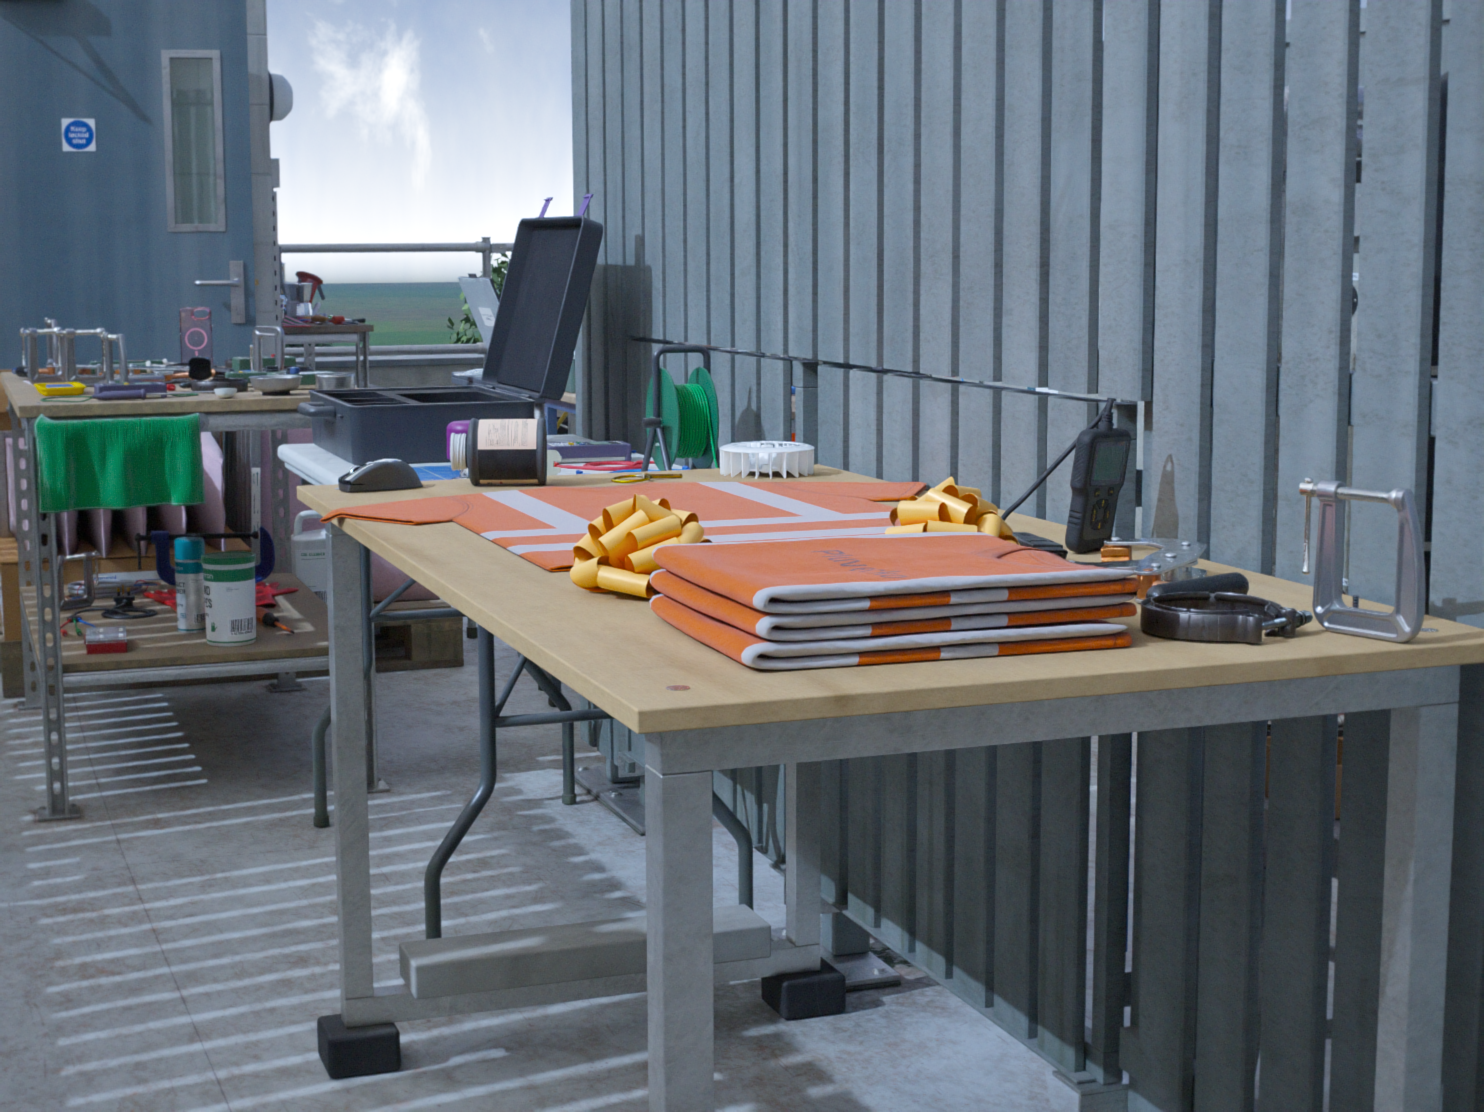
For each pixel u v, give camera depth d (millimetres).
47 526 4329
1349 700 1800
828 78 3168
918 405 2966
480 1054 3089
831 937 3463
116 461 4224
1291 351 2120
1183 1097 2391
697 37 3691
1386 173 1966
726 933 3156
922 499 2156
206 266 7087
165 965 3473
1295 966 2166
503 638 1907
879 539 1963
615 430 4255
